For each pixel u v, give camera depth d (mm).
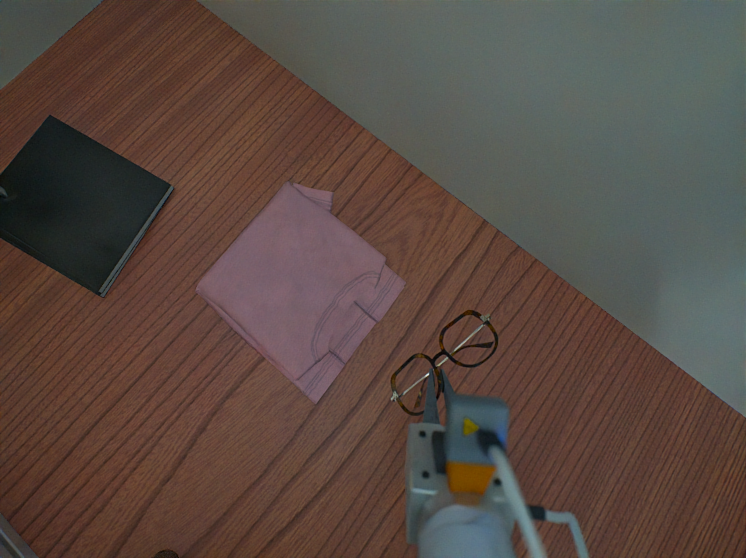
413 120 497
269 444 478
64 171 545
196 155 576
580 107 330
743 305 370
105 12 639
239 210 555
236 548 450
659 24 250
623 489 473
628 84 290
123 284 525
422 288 532
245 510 460
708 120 273
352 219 555
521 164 427
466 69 380
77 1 615
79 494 461
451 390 399
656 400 500
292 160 577
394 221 555
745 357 418
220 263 516
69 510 456
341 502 464
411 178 573
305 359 493
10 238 529
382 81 480
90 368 497
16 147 574
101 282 506
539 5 291
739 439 490
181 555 447
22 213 528
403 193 567
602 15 268
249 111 597
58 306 516
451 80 404
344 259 530
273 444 479
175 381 495
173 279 528
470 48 359
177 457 473
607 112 317
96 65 613
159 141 581
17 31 574
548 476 475
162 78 609
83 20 634
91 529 452
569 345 516
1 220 525
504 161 441
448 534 225
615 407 497
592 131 339
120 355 502
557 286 536
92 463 469
